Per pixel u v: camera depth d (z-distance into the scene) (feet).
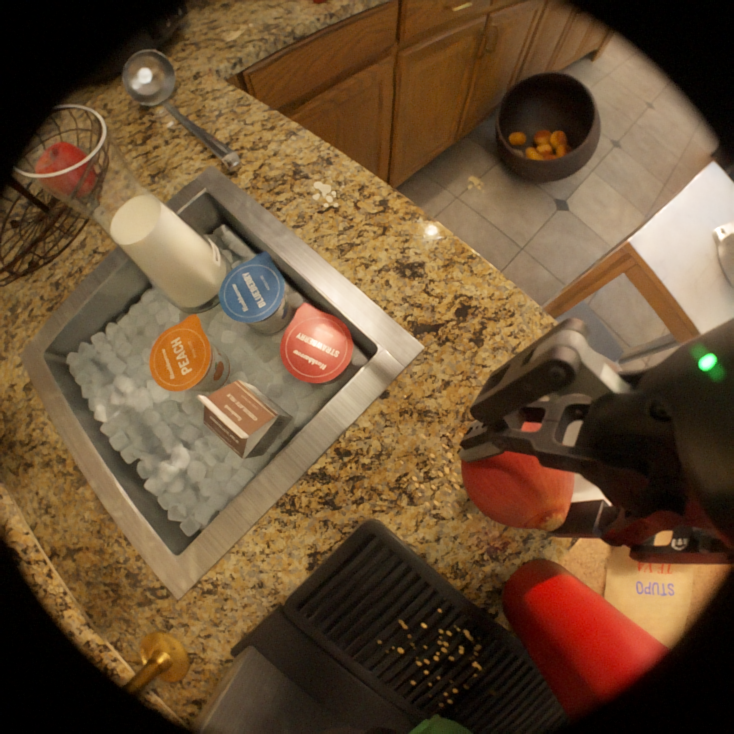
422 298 1.106
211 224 1.360
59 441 0.974
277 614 0.819
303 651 0.794
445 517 0.950
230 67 1.466
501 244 4.548
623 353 3.579
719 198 1.581
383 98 2.673
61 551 0.884
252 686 0.652
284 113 2.136
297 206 1.187
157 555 0.895
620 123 5.351
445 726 0.328
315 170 1.229
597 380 0.323
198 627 0.853
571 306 2.138
